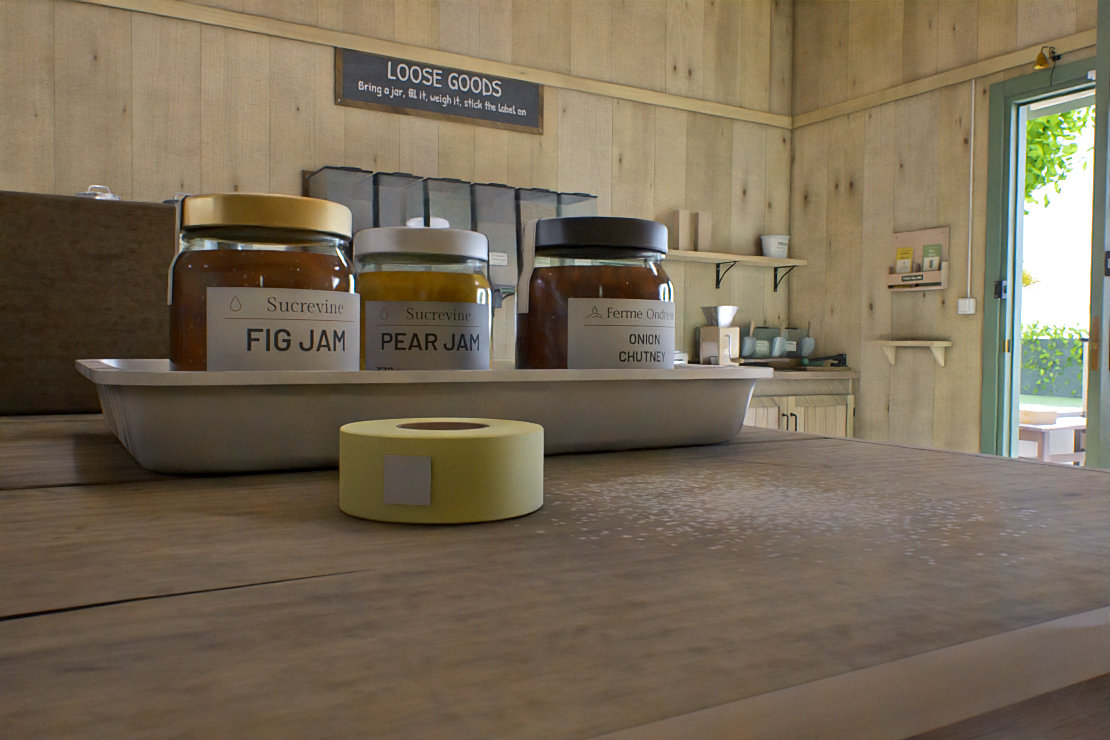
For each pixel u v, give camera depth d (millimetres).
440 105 4101
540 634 138
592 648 132
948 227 4331
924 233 4444
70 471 302
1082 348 17287
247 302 330
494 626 142
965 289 4264
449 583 167
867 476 312
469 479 221
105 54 3418
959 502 261
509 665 125
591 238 385
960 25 4280
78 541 199
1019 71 4024
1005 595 163
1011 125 4061
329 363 347
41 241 516
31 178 3307
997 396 4124
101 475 294
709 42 4910
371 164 3961
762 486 287
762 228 5148
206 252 336
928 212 4438
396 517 221
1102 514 244
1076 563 188
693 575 175
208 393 282
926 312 4451
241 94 3673
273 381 285
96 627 139
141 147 3490
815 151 5079
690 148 4865
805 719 108
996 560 190
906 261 4526
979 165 4197
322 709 109
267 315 332
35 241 515
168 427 282
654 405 373
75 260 525
